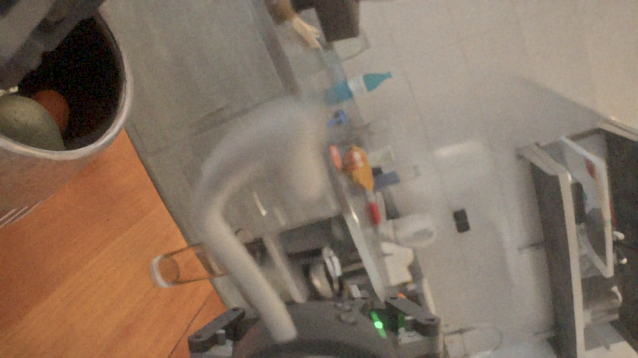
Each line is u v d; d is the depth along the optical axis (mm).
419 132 1863
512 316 2196
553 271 1858
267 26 1116
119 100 286
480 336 2301
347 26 152
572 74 1594
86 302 408
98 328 411
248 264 107
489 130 1788
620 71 1540
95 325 408
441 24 1637
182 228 1535
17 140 238
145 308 494
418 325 187
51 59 315
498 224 1974
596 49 1528
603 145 1689
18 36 111
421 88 1775
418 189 1984
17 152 183
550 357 2071
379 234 1631
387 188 1977
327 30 155
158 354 486
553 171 1406
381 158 1686
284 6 1178
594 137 1685
